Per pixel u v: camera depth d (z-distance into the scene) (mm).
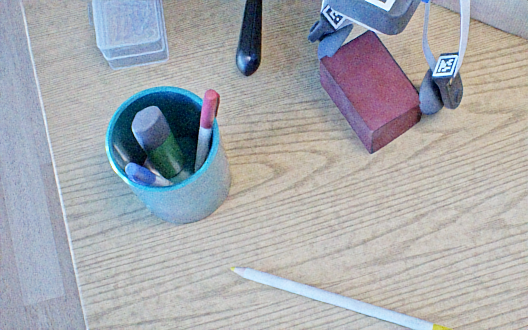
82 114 778
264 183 759
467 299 730
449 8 807
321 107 781
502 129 775
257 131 774
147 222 748
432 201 755
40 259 1489
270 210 752
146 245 742
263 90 785
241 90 785
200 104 674
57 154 766
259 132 773
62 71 790
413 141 771
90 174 761
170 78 788
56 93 784
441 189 758
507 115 779
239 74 790
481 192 758
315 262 739
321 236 745
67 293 1472
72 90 785
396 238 745
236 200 755
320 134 773
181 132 757
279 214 751
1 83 1585
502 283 734
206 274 735
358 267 738
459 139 772
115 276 734
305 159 766
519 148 770
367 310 719
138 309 726
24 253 1492
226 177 726
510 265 739
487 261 740
